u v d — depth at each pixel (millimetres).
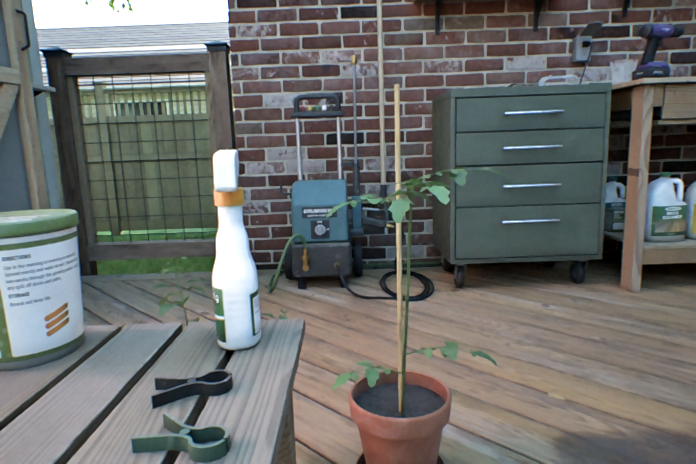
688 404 1226
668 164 2641
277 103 2588
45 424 421
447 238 2198
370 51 2542
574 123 2044
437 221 2431
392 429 871
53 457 375
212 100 2586
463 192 2094
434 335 1720
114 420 423
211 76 2565
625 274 2149
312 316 1957
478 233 2124
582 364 1461
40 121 2540
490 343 1635
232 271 545
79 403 454
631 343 1597
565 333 1698
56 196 2656
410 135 2615
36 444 392
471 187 2090
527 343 1624
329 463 1050
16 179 2143
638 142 2020
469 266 2645
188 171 6519
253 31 2526
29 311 524
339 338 1725
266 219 2694
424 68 2557
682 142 2621
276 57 2547
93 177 6532
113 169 6504
